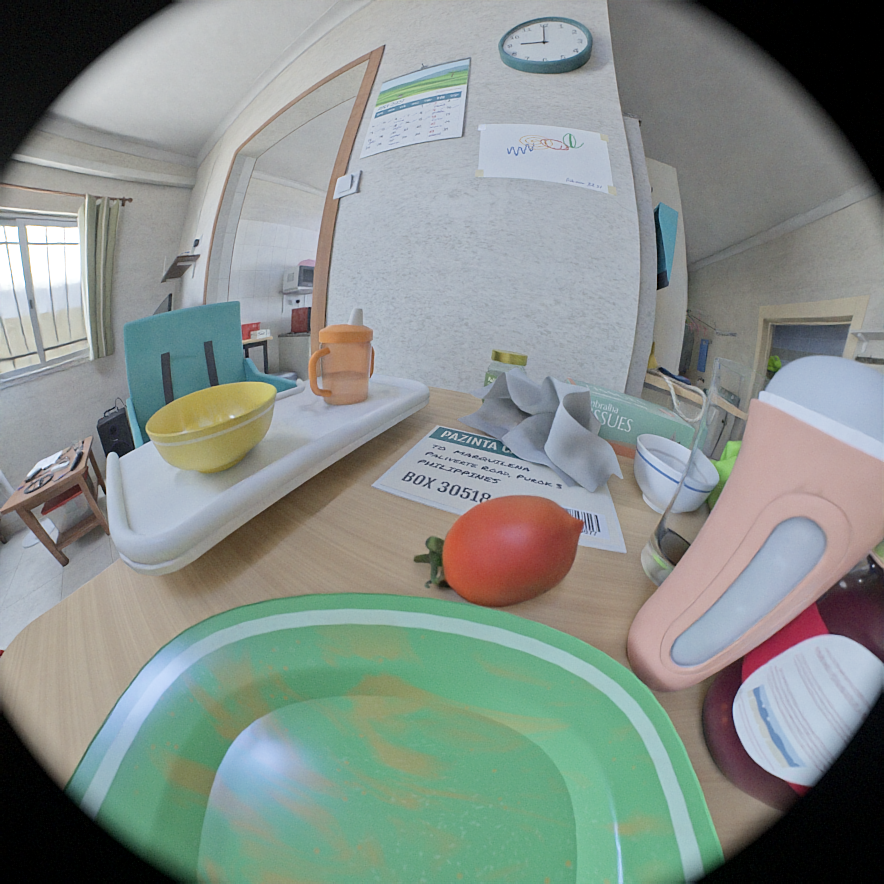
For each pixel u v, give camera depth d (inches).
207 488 5.35
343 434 8.32
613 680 2.36
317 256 22.38
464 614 4.07
